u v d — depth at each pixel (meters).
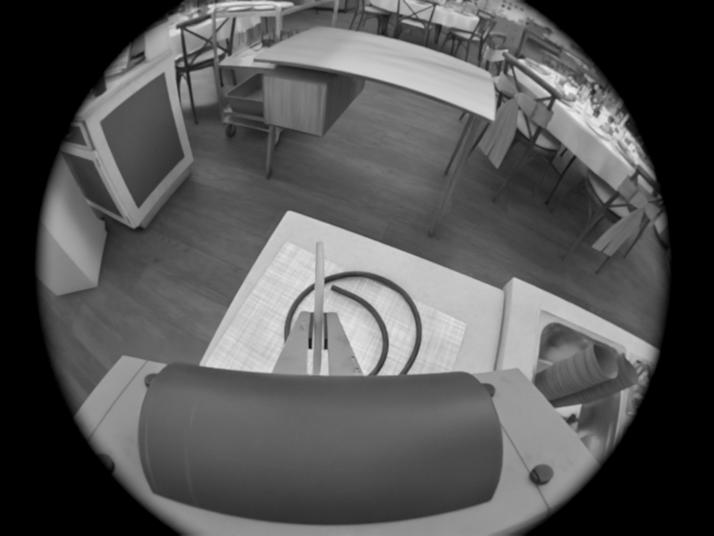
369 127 2.013
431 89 0.973
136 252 1.320
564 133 1.303
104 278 1.217
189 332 1.174
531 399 0.074
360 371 0.121
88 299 1.141
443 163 1.911
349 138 1.918
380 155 1.861
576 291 1.537
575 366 0.384
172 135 1.276
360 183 1.710
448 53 3.357
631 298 1.593
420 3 2.366
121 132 0.922
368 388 0.056
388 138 1.970
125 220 1.239
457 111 2.351
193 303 1.241
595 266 1.675
